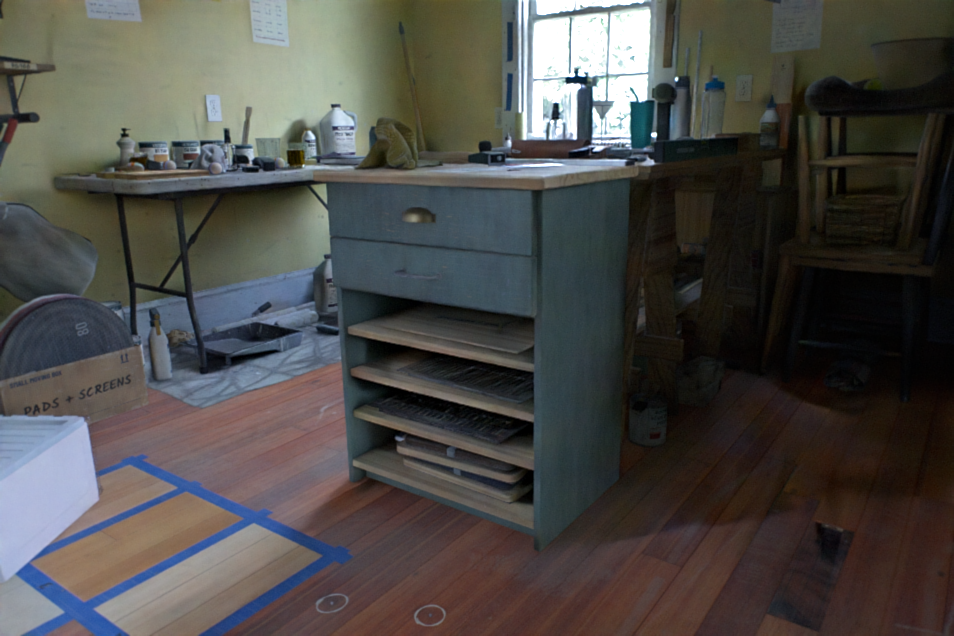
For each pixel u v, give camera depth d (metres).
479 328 1.658
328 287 3.564
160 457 2.017
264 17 3.376
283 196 3.610
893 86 2.595
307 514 1.702
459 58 4.067
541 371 1.430
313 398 2.447
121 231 2.820
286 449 2.055
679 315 2.617
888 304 2.978
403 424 1.715
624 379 1.879
